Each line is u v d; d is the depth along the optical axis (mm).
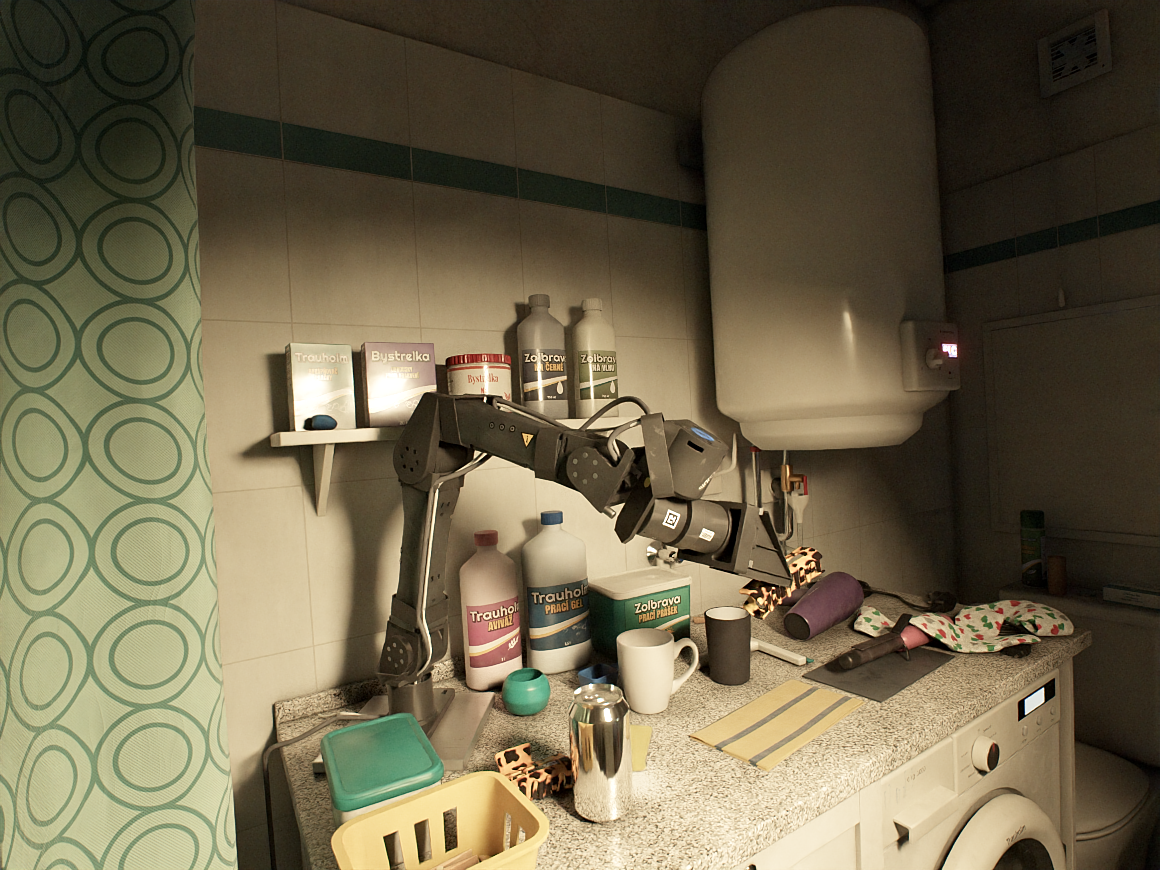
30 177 327
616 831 608
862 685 899
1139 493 1534
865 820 716
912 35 1029
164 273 356
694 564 1344
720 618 993
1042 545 1653
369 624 972
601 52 1242
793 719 811
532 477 1133
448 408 723
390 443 995
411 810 552
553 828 618
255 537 888
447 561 1043
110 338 349
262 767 886
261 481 893
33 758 304
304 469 925
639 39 1296
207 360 859
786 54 1028
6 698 285
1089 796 1266
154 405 354
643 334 1278
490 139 1098
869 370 1008
